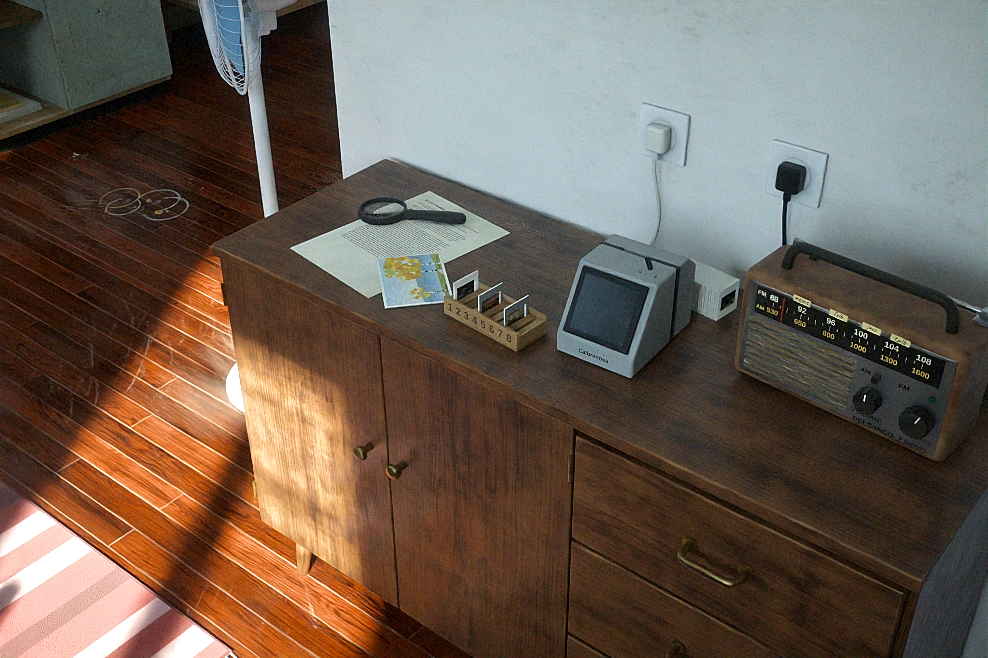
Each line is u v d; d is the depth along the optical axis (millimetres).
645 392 1548
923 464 1422
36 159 3972
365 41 2095
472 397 1640
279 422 2022
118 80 4192
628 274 1562
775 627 1452
